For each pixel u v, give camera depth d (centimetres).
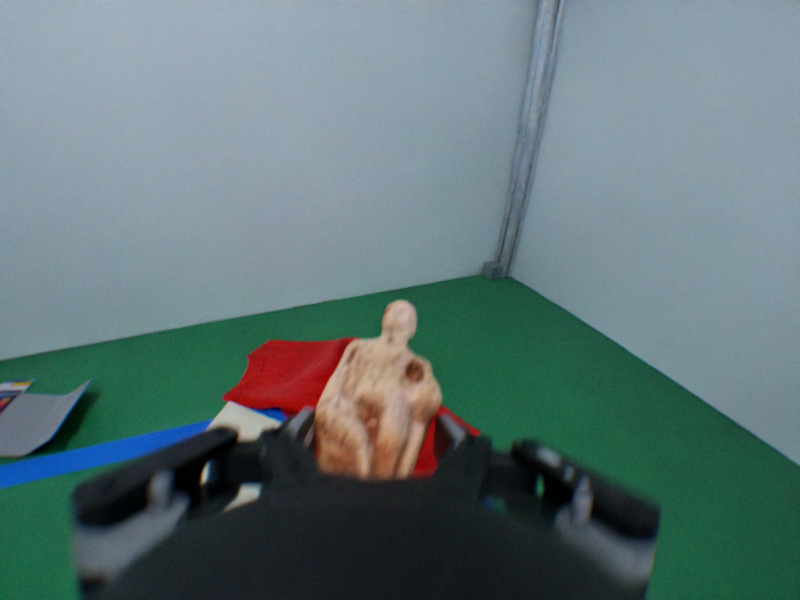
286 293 57.0
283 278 55.3
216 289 49.7
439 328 57.4
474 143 61.5
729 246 36.9
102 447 27.2
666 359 48.2
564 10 50.5
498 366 49.0
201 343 46.2
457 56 50.3
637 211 49.5
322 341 50.3
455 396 42.6
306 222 52.7
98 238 36.3
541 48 54.4
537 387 45.0
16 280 31.8
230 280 50.3
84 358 38.3
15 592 14.3
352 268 61.7
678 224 43.4
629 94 45.3
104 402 32.5
